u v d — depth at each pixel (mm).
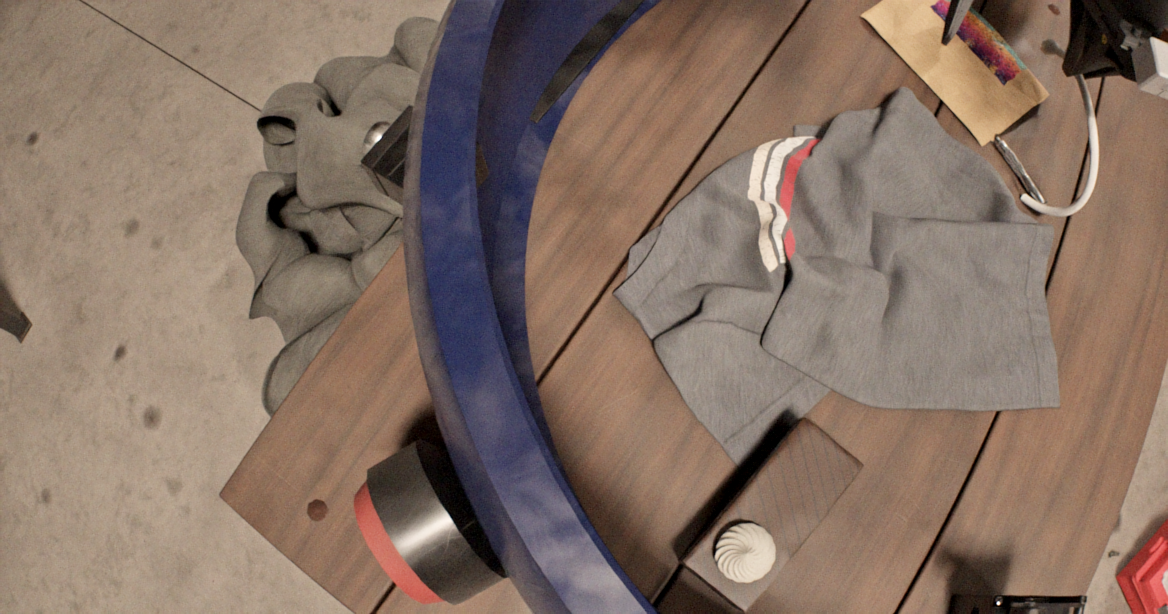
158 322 1418
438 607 466
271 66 1629
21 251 1510
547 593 282
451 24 372
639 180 564
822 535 469
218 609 1213
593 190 563
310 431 511
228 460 1312
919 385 495
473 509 326
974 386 489
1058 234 533
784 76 593
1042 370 492
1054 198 545
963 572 452
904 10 600
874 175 509
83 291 1456
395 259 553
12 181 1591
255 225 1242
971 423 488
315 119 1081
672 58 603
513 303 532
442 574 337
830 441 450
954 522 465
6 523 1272
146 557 1248
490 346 310
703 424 498
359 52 1621
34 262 1495
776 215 508
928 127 554
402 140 444
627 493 487
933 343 496
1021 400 488
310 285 1214
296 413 516
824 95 585
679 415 503
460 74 359
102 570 1238
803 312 497
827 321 495
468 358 310
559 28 589
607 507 485
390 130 447
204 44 1679
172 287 1444
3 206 1565
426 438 506
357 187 1112
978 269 511
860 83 588
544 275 542
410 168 358
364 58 1269
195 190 1523
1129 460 465
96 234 1505
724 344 504
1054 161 557
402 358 526
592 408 508
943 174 553
